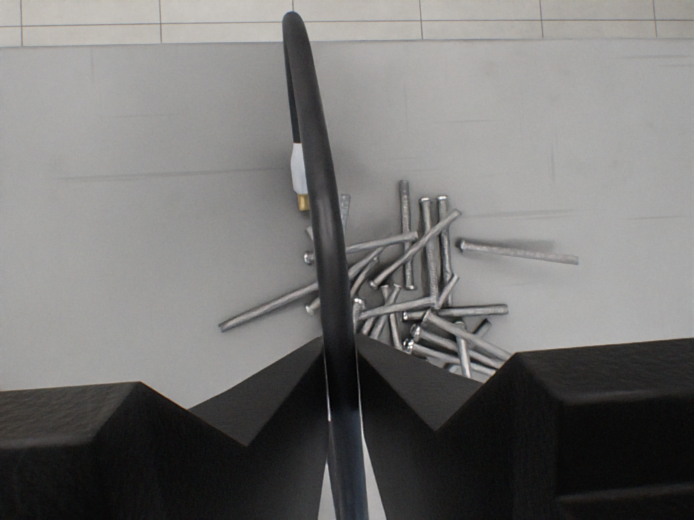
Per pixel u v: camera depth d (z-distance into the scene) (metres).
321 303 0.094
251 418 0.056
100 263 0.225
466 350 0.220
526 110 0.248
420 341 0.238
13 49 0.226
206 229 0.231
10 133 0.224
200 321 0.228
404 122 0.242
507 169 0.246
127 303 0.226
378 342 0.093
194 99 0.233
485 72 0.247
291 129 0.236
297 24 0.133
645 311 0.249
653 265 0.251
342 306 0.093
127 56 0.231
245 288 0.231
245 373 0.229
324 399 0.089
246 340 0.230
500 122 0.246
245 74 0.235
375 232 0.238
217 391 0.228
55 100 0.227
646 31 1.293
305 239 0.235
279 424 0.059
